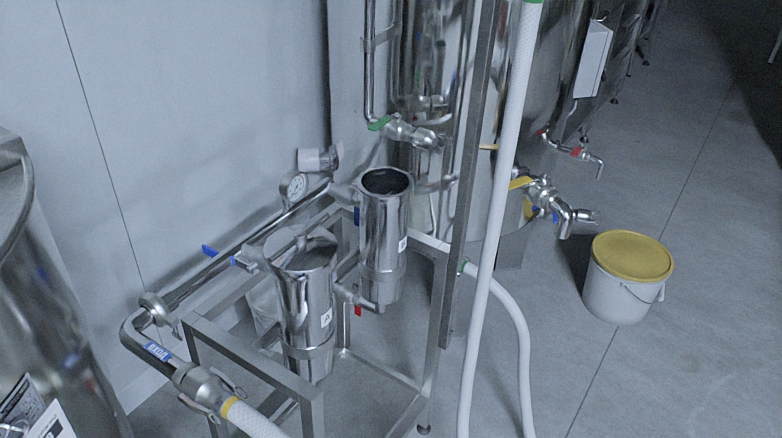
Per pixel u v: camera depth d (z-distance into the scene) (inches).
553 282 90.64
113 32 51.00
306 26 72.03
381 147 64.31
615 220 104.11
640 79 154.56
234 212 73.40
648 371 77.48
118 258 60.56
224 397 32.42
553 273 92.30
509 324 83.32
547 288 89.52
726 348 81.14
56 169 51.18
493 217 45.91
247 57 65.56
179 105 59.98
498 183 44.22
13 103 46.10
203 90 61.93
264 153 74.13
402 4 53.95
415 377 75.41
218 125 65.62
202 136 64.20
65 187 52.54
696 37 182.16
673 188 113.07
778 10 207.64
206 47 60.18
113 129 54.51
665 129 132.46
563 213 60.77
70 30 47.78
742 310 87.18
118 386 67.37
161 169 61.05
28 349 24.53
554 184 112.75
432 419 70.57
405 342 80.02
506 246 89.27
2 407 23.14
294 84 74.14
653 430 70.40
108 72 51.98
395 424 61.18
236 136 68.71
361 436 60.69
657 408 72.92
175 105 59.55
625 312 81.81
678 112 139.62
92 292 59.34
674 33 184.42
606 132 130.35
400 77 58.25
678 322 84.77
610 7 96.89
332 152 75.54
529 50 38.25
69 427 26.14
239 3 61.74
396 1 54.07
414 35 55.15
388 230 46.65
